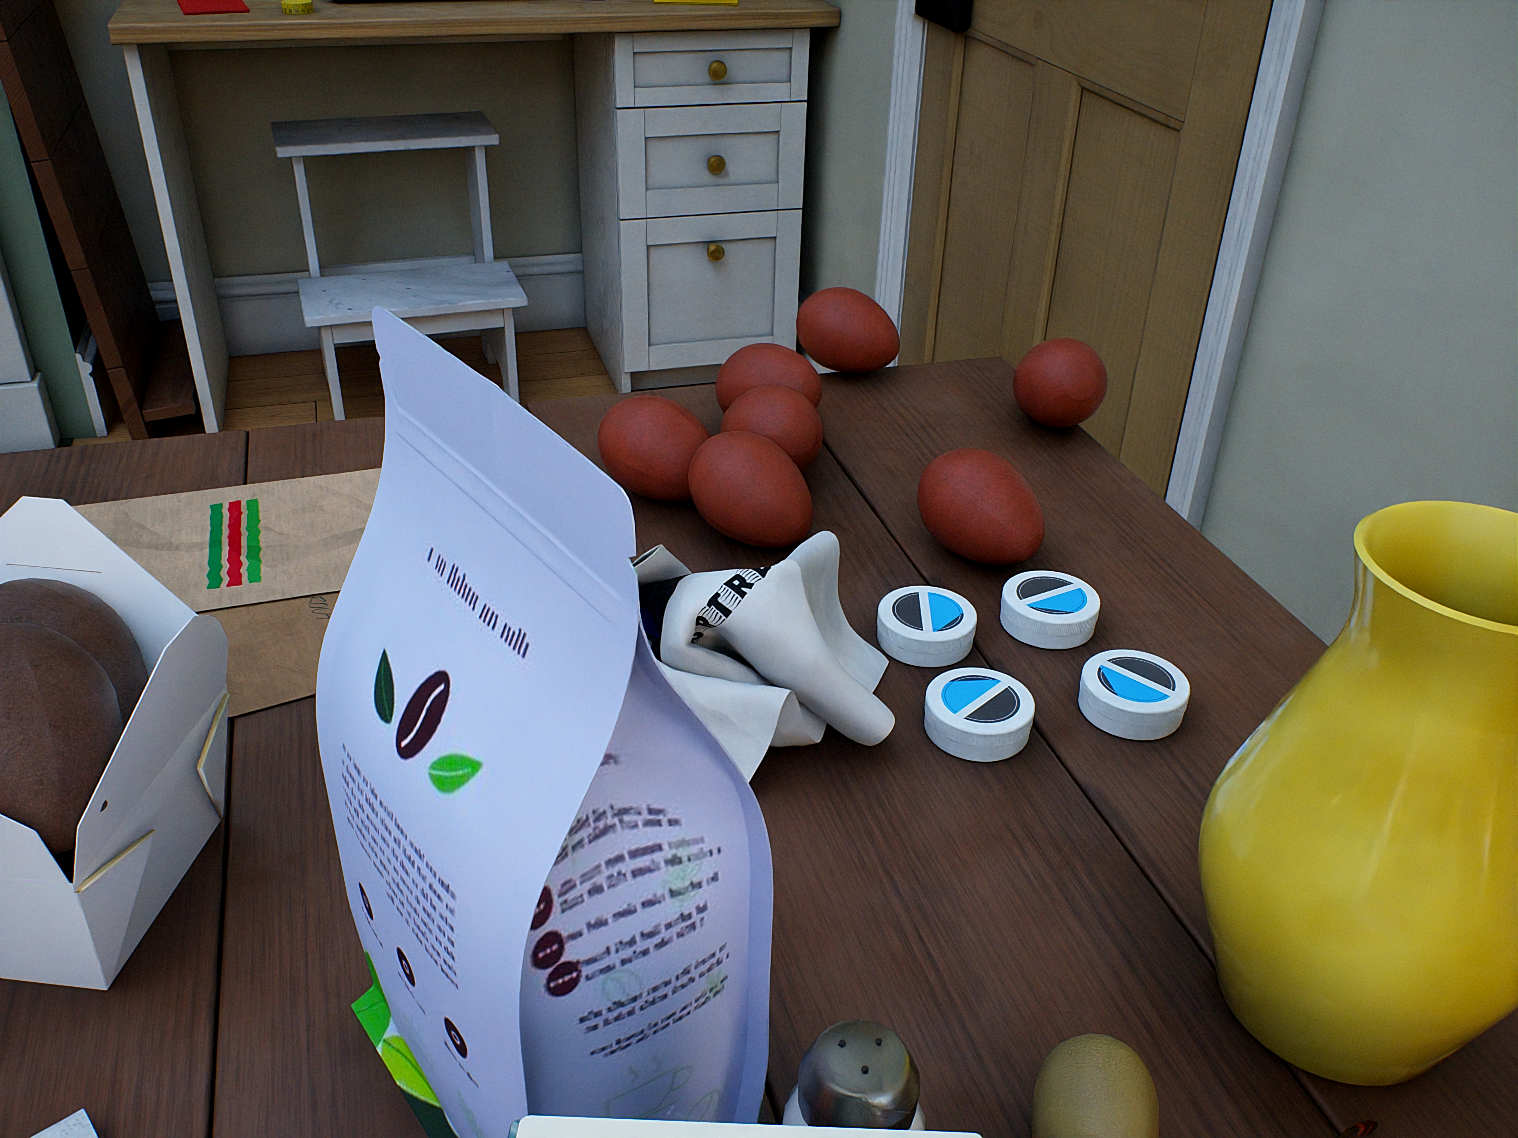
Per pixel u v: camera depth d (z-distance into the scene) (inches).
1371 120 46.32
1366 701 15.68
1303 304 50.93
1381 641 15.37
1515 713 14.87
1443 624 14.45
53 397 95.26
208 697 20.09
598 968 13.64
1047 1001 19.15
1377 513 16.17
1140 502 31.98
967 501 28.10
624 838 13.81
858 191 94.01
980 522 28.05
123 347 92.08
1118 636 27.10
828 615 25.18
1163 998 19.26
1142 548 30.13
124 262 98.52
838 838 21.87
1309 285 50.47
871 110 89.74
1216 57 53.99
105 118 99.59
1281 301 52.14
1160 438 61.53
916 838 21.93
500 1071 13.80
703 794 13.93
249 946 19.57
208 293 102.00
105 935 18.22
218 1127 17.04
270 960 19.36
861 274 95.59
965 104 77.08
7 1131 16.91
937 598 26.83
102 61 97.61
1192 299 57.73
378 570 14.99
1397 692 15.34
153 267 106.05
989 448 34.21
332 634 15.50
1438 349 44.78
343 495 30.94
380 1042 18.13
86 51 96.98
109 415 99.47
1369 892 15.75
